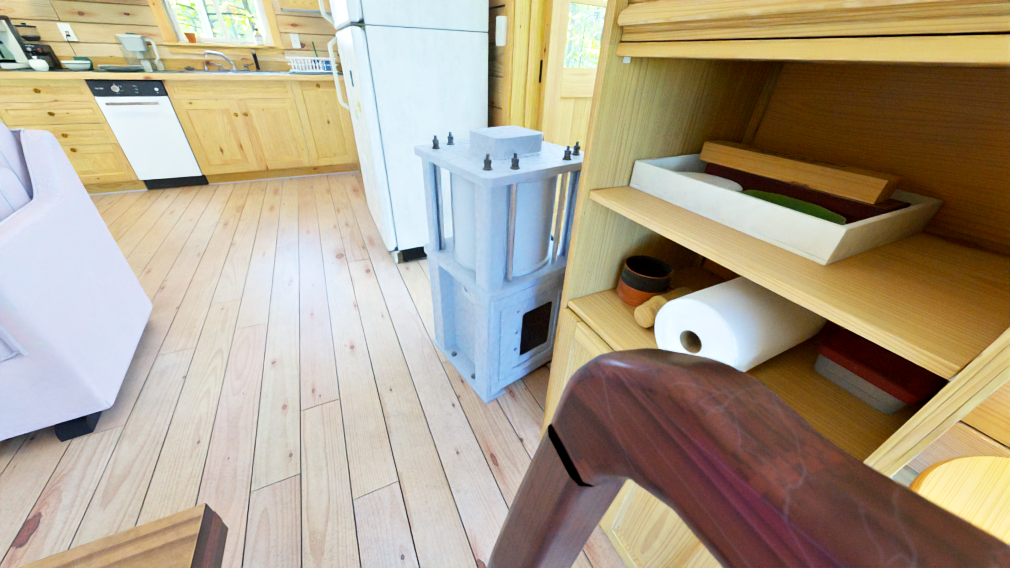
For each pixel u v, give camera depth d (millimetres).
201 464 1098
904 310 380
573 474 200
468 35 1698
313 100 3290
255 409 1271
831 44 340
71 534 932
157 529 290
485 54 1773
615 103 624
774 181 630
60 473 1062
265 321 1683
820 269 452
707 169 733
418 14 1572
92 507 987
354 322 1696
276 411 1267
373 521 979
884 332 349
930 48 288
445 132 1883
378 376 1418
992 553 62
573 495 152
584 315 798
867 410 597
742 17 408
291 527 960
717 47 433
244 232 2489
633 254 865
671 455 103
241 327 1642
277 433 1194
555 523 162
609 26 554
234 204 2928
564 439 155
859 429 565
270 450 1143
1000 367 281
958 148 557
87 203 1361
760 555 80
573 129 2061
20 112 2576
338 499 1024
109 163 2913
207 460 1109
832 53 341
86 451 1122
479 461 1133
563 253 1284
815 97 700
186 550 278
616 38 563
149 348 1511
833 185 569
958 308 387
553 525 163
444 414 1277
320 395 1331
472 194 1036
